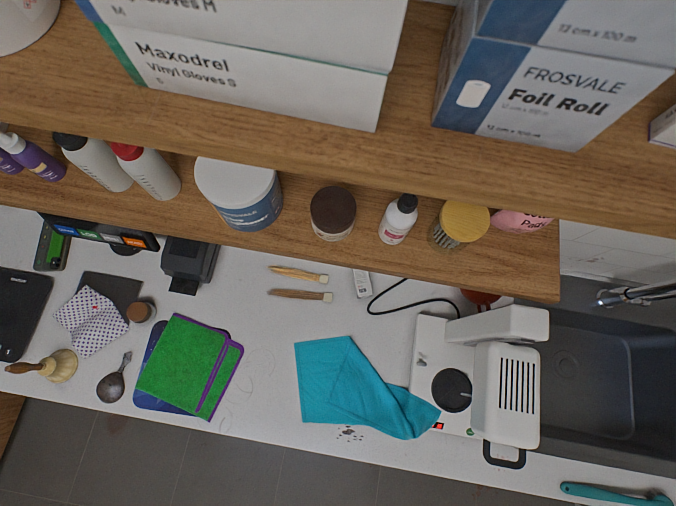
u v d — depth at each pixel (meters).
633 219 0.301
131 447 1.663
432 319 0.927
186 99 0.319
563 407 1.063
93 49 0.332
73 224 0.864
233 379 0.904
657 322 0.972
